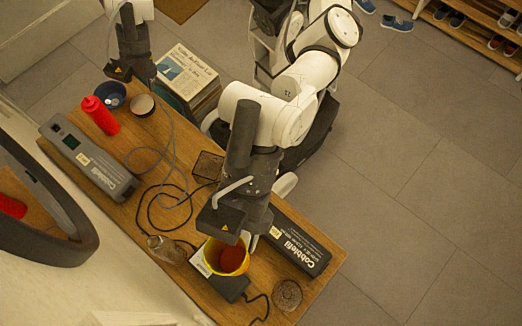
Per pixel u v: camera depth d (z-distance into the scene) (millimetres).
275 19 1255
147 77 1134
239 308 1027
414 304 1857
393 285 1892
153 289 760
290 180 1910
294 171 2133
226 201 597
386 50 2432
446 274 1907
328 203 2059
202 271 1019
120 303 510
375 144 2185
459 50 2420
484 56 2399
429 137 2194
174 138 1220
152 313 494
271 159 581
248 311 1023
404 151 2165
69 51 2483
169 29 2534
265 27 1293
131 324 391
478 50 2367
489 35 2398
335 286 1896
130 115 1260
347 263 1937
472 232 1983
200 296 1040
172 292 906
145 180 1172
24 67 2403
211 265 713
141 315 447
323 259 1010
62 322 331
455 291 1875
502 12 2232
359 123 2238
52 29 2380
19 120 1441
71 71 2423
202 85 1983
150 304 636
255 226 638
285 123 534
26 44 2316
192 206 1134
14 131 1088
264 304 1029
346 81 2350
